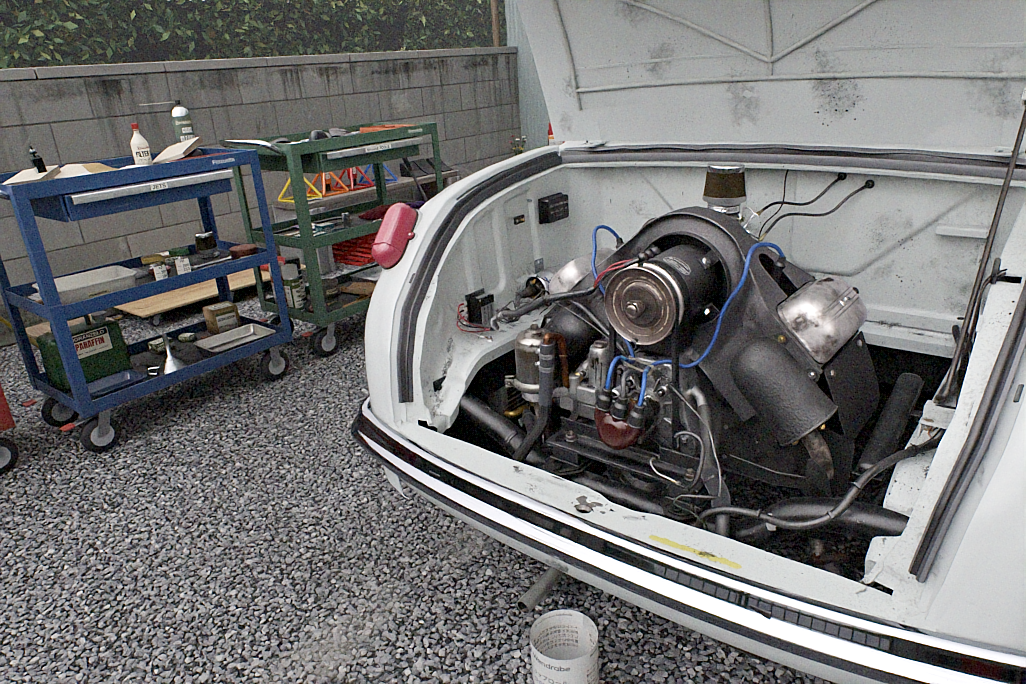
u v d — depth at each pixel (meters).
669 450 1.205
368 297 3.159
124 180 2.165
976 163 1.245
